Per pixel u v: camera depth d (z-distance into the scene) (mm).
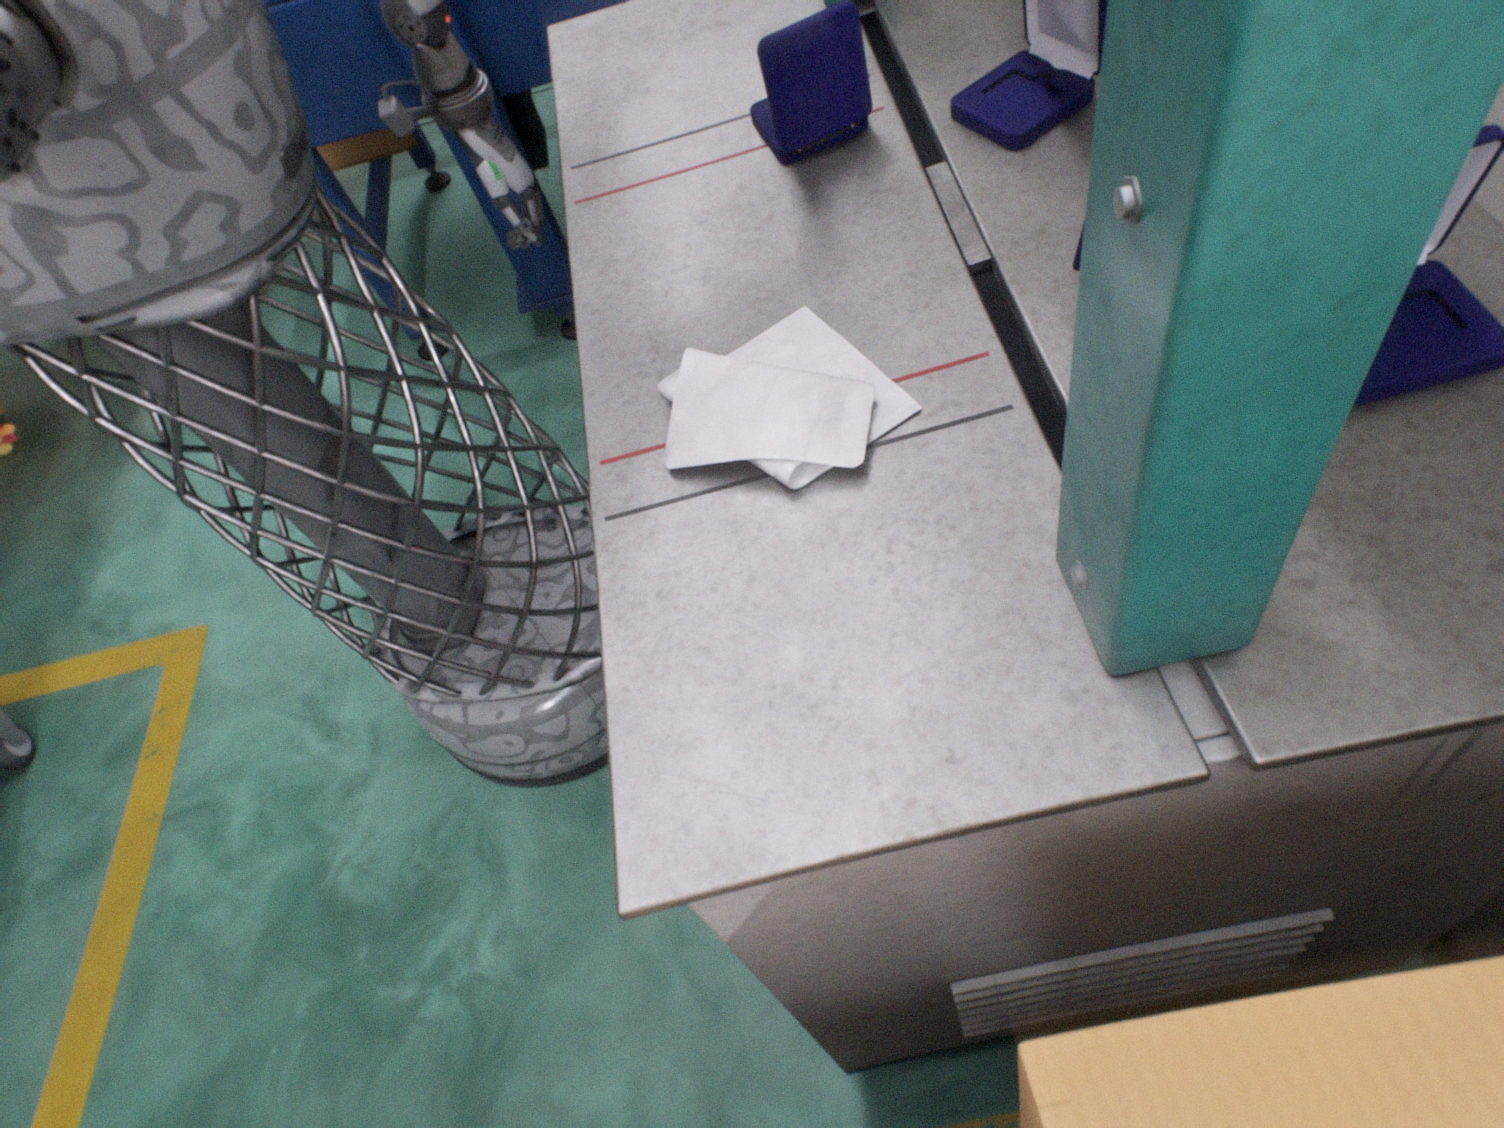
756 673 525
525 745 1257
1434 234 564
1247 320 297
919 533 556
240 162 726
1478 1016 287
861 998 737
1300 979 940
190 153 696
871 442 603
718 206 775
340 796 1423
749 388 620
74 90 623
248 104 714
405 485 1768
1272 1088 285
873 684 507
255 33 715
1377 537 498
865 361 638
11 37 580
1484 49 242
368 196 1895
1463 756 506
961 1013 817
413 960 1263
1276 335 305
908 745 484
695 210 778
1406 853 638
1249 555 407
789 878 499
